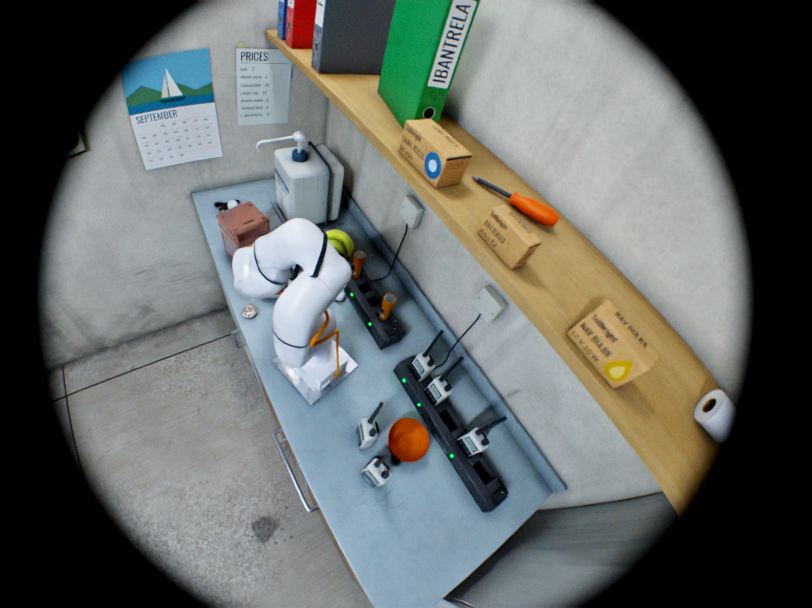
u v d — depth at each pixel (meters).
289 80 1.138
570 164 0.594
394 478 0.843
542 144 0.628
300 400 0.906
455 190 0.592
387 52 0.697
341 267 0.597
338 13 0.679
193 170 1.207
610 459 0.722
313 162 1.135
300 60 0.817
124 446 1.394
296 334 0.560
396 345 1.087
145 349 1.699
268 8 0.898
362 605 1.273
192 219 1.376
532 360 0.848
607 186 0.550
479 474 0.887
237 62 0.985
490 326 0.943
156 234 1.322
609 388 0.406
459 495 0.854
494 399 1.013
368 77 0.839
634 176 0.505
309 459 0.821
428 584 0.708
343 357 0.923
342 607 1.250
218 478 1.443
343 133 1.285
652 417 0.395
